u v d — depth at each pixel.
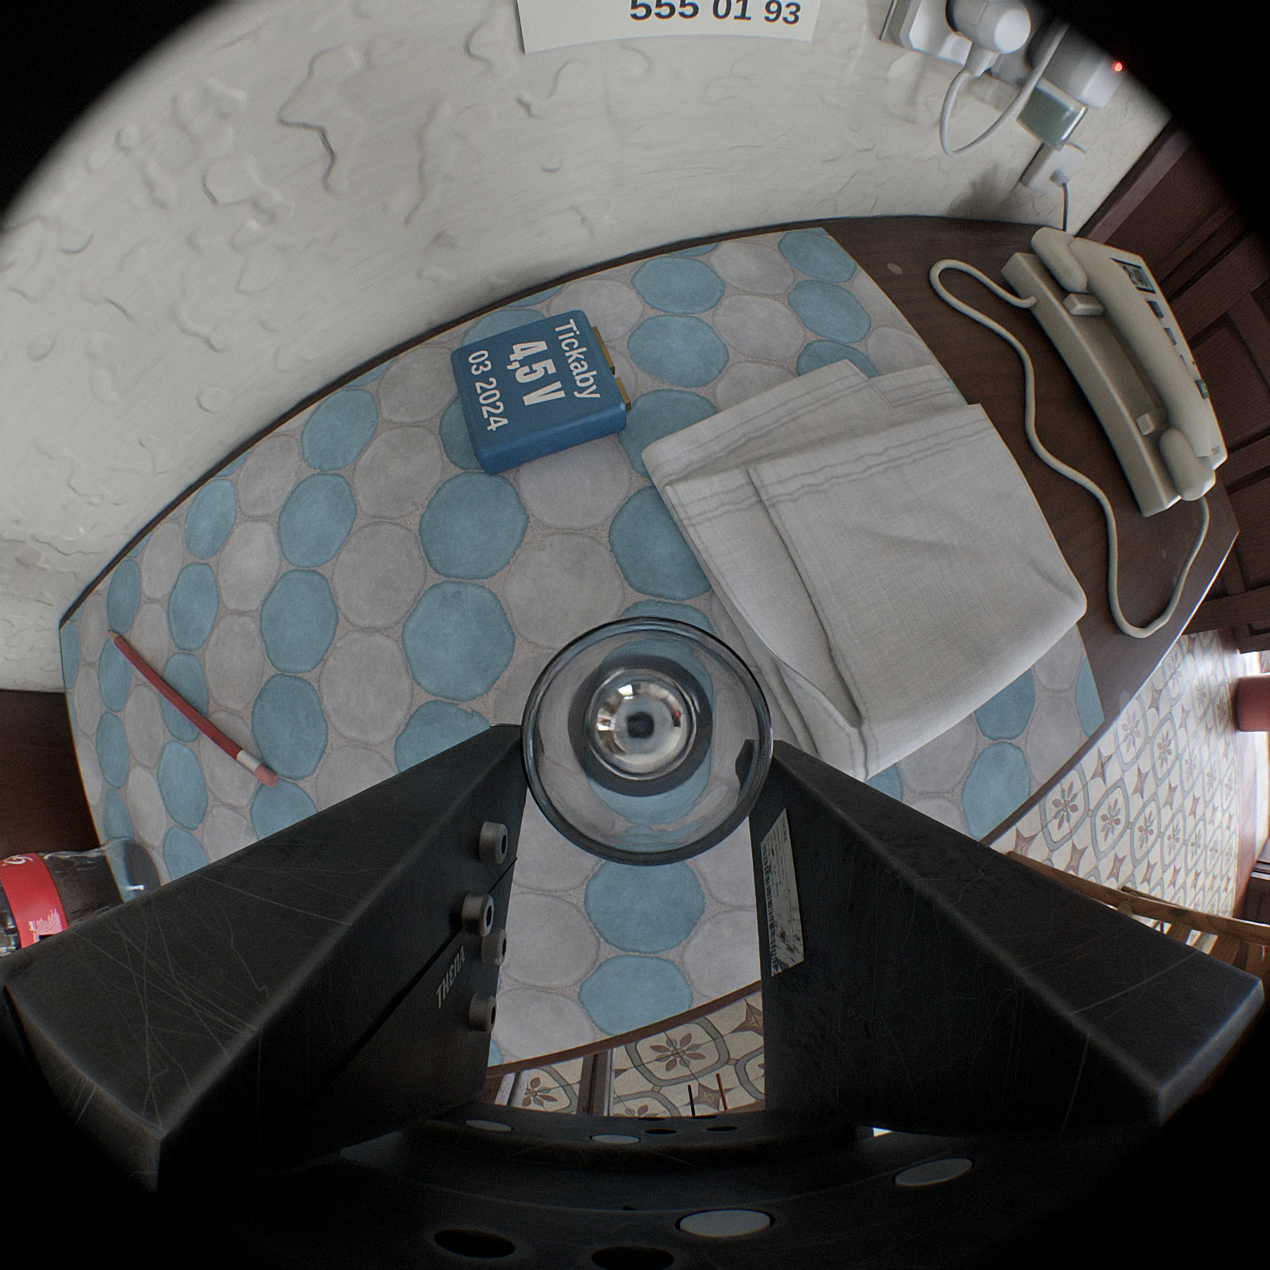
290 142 0.082
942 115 0.118
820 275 0.215
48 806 0.195
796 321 0.210
